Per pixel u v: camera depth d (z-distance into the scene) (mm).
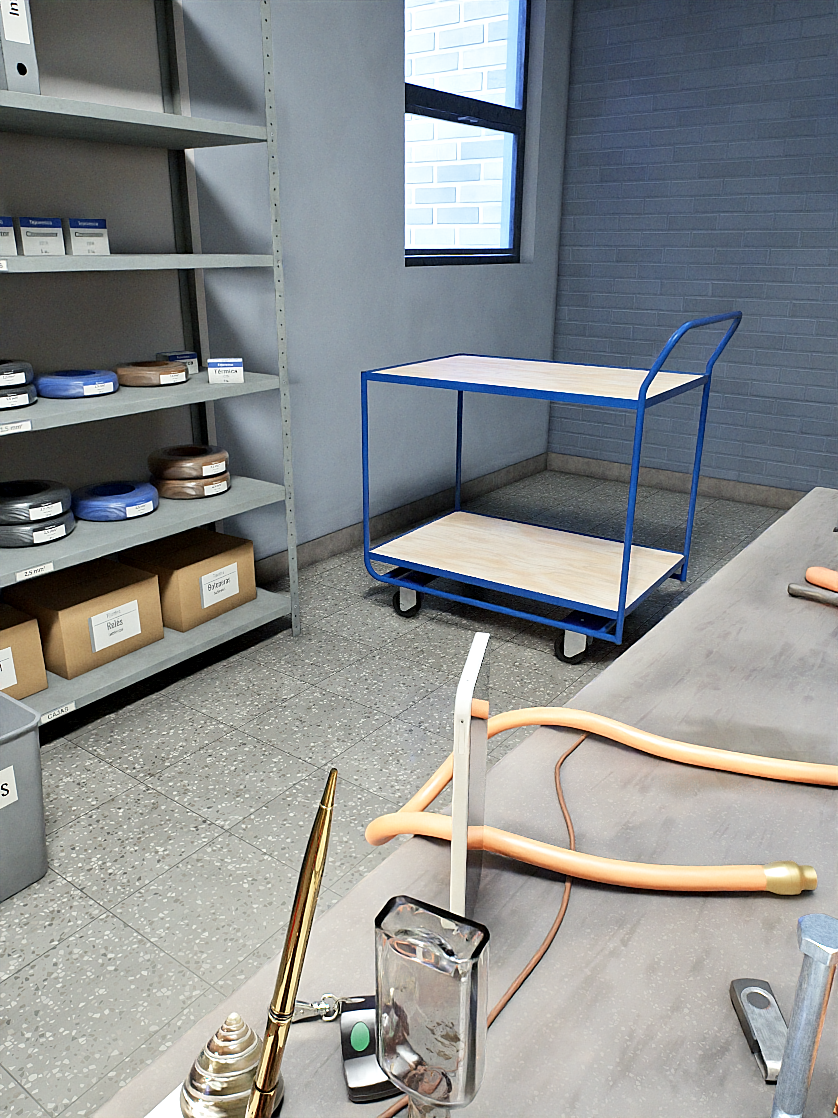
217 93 2622
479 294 3996
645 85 4022
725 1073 397
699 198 4019
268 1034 287
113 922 1623
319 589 3190
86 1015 1428
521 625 2895
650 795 597
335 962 458
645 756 643
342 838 1855
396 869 526
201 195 2653
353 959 460
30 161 2213
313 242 3076
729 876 500
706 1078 395
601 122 4190
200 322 2752
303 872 265
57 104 1822
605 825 566
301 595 3135
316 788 2025
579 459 4765
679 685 747
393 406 3653
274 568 3262
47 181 2260
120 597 2354
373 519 3696
